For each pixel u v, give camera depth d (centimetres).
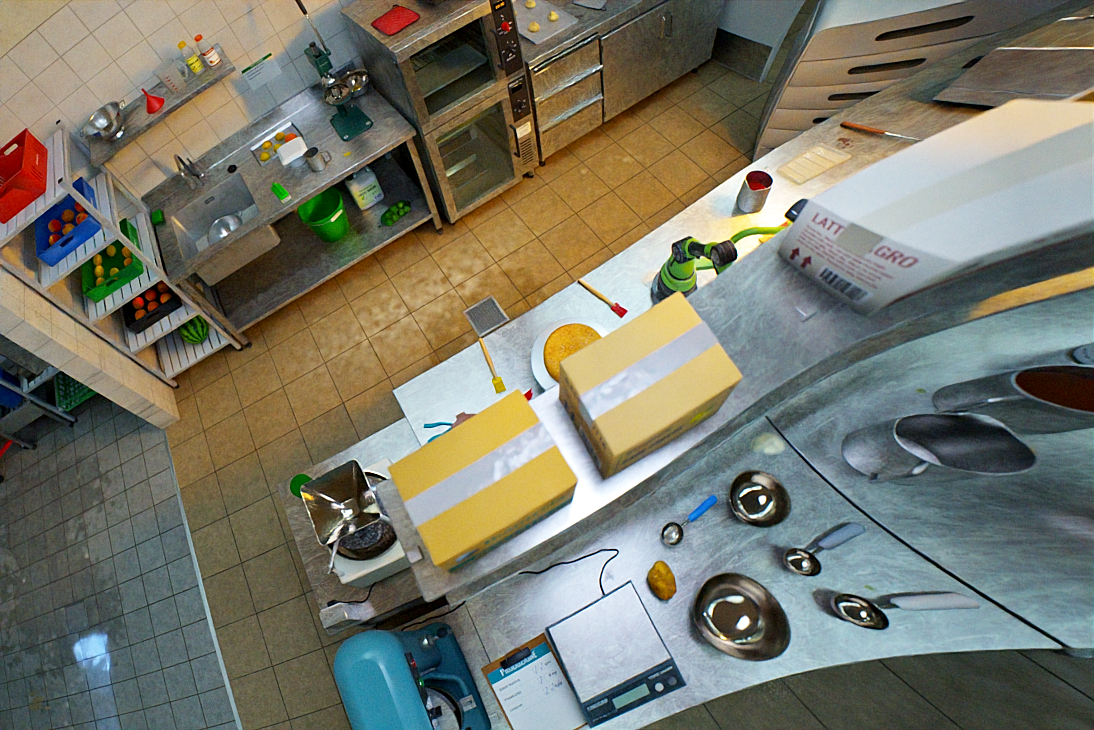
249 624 276.4
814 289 82.2
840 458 117.6
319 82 304.8
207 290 388.1
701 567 124.7
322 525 170.5
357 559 182.1
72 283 328.0
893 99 151.5
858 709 145.6
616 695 116.9
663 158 276.5
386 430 229.0
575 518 90.8
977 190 65.7
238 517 311.3
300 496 222.0
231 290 368.3
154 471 356.0
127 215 341.5
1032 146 66.0
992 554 101.8
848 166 148.2
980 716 139.0
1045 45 129.7
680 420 75.8
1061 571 98.7
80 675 306.4
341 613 185.2
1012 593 99.1
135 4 245.5
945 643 99.0
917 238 65.8
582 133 297.0
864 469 112.9
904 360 120.4
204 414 358.5
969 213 64.9
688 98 282.6
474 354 196.4
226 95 298.6
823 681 150.4
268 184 296.8
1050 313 115.1
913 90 150.3
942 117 143.2
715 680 110.7
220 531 312.3
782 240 88.9
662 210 264.5
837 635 104.4
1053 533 100.8
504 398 91.8
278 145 303.7
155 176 326.1
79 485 382.3
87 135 291.5
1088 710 135.5
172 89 275.5
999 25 161.6
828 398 124.6
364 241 333.4
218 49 273.8
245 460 327.3
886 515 109.4
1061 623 96.4
